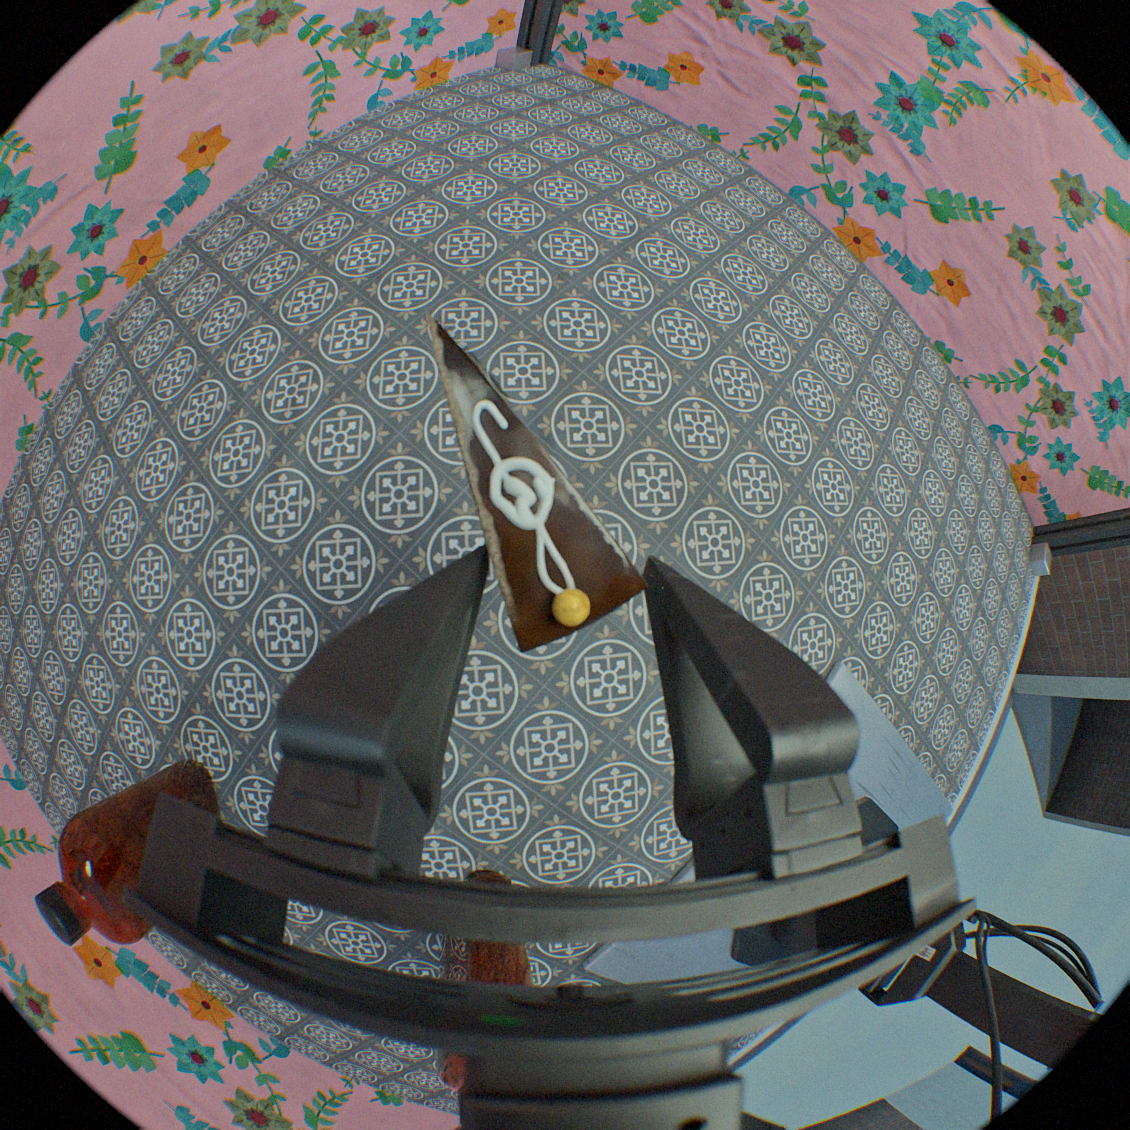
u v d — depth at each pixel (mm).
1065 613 1050
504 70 374
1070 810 1491
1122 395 183
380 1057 241
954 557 402
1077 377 247
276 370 298
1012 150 112
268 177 305
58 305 176
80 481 251
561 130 369
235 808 262
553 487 117
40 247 102
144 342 273
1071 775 1702
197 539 277
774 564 352
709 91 331
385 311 317
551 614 120
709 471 349
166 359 278
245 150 251
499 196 345
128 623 257
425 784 94
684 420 350
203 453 282
